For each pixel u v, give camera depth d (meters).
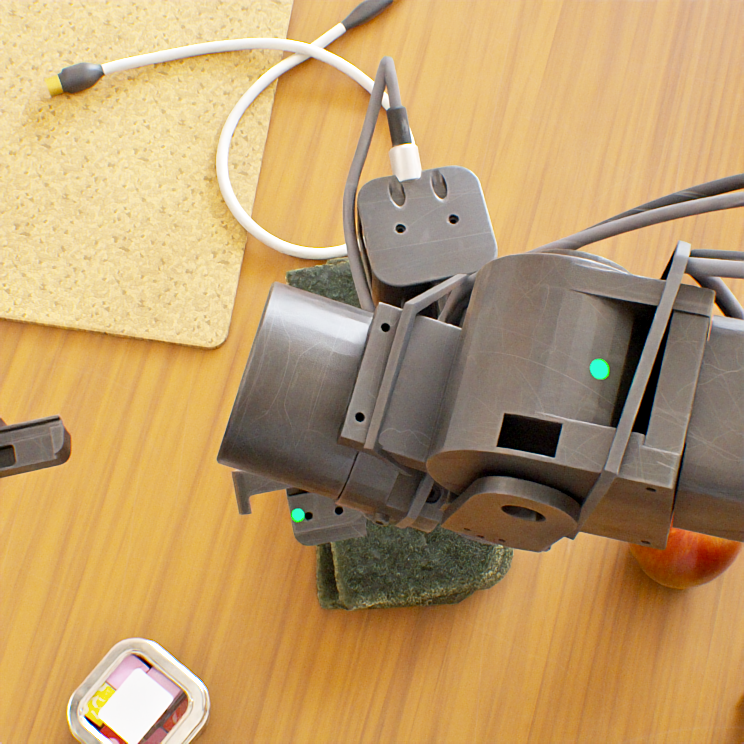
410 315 0.475
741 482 0.407
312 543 0.619
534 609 0.805
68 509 0.822
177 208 0.878
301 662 0.795
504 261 0.441
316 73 0.913
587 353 0.421
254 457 0.489
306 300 0.495
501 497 0.427
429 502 0.497
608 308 0.426
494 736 0.783
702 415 0.414
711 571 0.765
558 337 0.422
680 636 0.801
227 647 0.797
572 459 0.409
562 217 0.882
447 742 0.782
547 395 0.417
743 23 0.926
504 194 0.886
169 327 0.853
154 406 0.842
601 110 0.905
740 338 0.421
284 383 0.478
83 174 0.885
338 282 0.843
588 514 0.436
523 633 0.801
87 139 0.892
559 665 0.795
